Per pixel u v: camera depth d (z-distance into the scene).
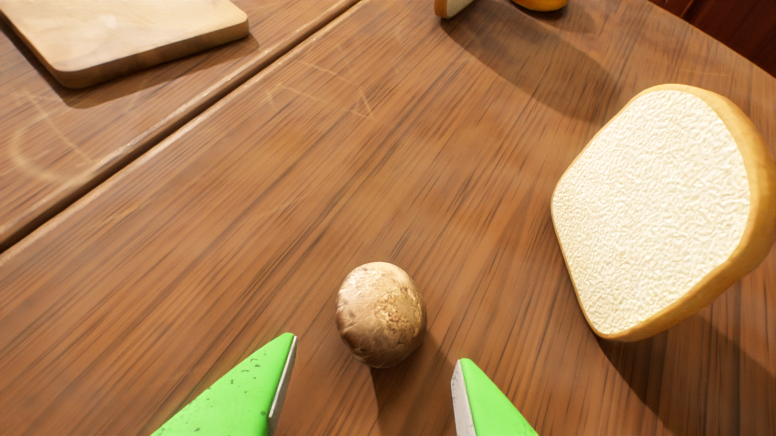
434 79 0.371
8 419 0.179
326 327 0.222
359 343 0.190
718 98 0.193
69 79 0.296
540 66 0.409
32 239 0.228
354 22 0.410
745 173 0.172
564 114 0.367
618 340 0.224
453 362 0.220
